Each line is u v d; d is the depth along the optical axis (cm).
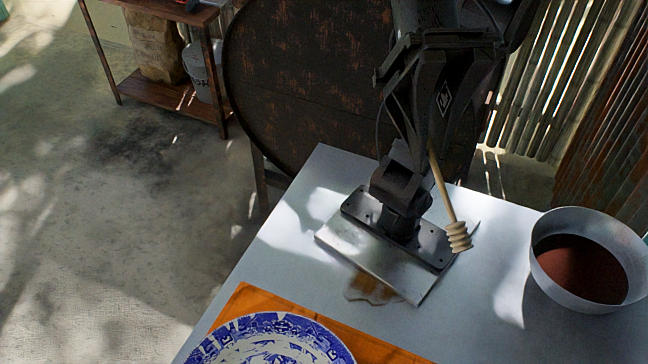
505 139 215.3
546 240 78.5
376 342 70.2
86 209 199.5
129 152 221.3
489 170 214.6
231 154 220.8
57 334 163.9
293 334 69.3
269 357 68.0
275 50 103.9
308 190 89.5
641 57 132.1
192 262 182.8
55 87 253.2
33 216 197.1
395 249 79.5
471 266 78.8
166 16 187.2
